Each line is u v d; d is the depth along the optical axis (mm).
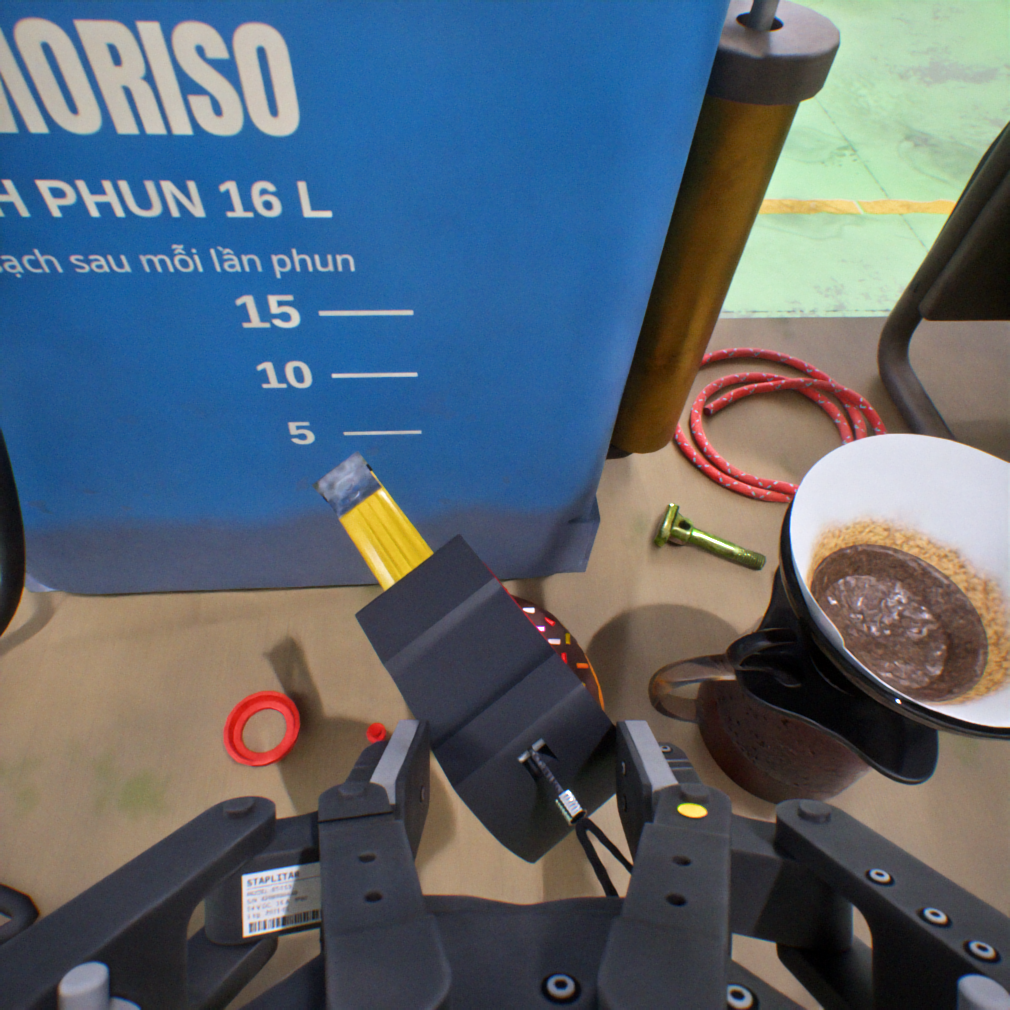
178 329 257
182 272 238
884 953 93
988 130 2257
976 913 89
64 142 200
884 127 2239
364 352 272
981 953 81
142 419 294
